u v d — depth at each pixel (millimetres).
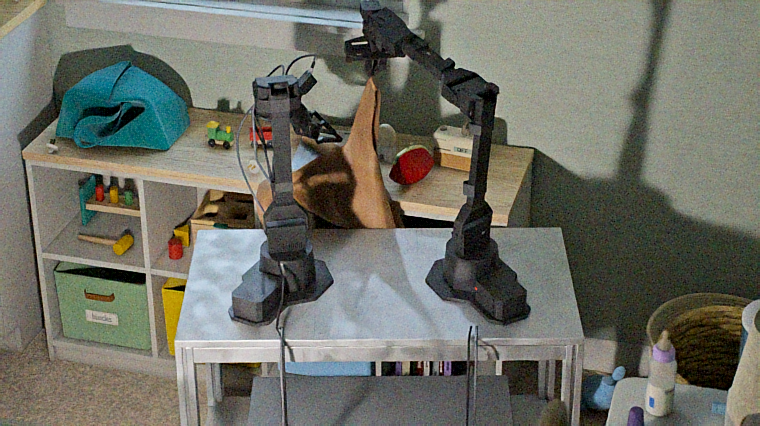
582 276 4098
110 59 4221
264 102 3251
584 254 4068
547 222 4058
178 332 3245
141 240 4151
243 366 4102
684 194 3911
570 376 3260
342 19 3970
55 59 4272
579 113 3896
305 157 3921
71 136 3983
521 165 3875
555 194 4015
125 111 4057
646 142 3879
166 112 3975
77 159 3924
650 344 3754
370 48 3488
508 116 3956
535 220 4065
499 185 3779
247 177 3824
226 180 3824
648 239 3995
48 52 4244
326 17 3982
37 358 4263
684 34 3728
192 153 3945
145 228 3966
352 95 4057
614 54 3801
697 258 3979
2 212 4082
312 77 3594
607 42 3792
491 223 3393
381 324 3269
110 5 4106
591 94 3864
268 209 3347
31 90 4169
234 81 4140
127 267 4037
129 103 4051
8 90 4040
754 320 2595
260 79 3292
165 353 4159
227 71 4133
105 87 3964
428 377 3718
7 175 4087
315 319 3288
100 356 4211
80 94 3974
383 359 3241
